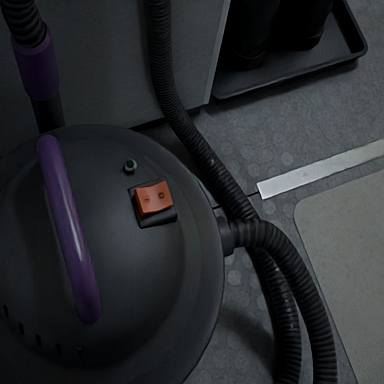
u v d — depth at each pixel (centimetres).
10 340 59.3
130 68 83.8
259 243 76.9
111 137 70.0
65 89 82.0
